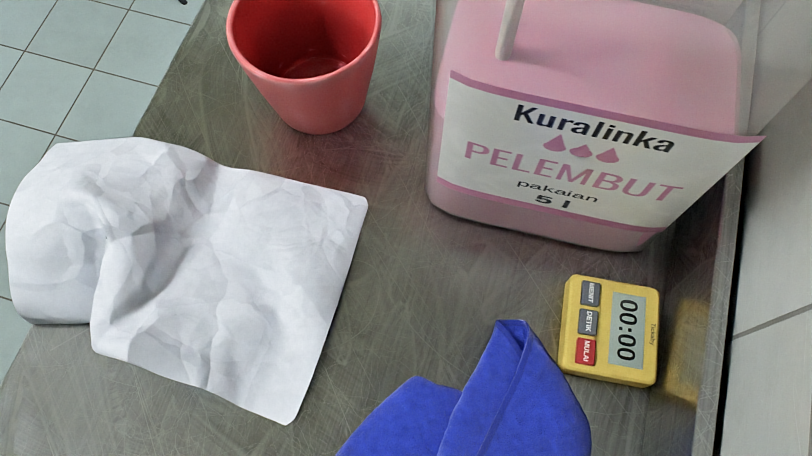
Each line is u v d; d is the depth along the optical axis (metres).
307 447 0.414
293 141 0.501
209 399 0.426
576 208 0.407
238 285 0.445
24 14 1.608
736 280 0.393
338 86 0.426
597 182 0.370
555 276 0.460
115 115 1.495
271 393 0.425
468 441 0.390
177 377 0.401
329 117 0.469
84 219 0.425
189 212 0.465
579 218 0.420
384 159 0.495
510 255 0.466
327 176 0.489
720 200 0.399
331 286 0.445
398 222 0.475
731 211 0.392
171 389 0.428
